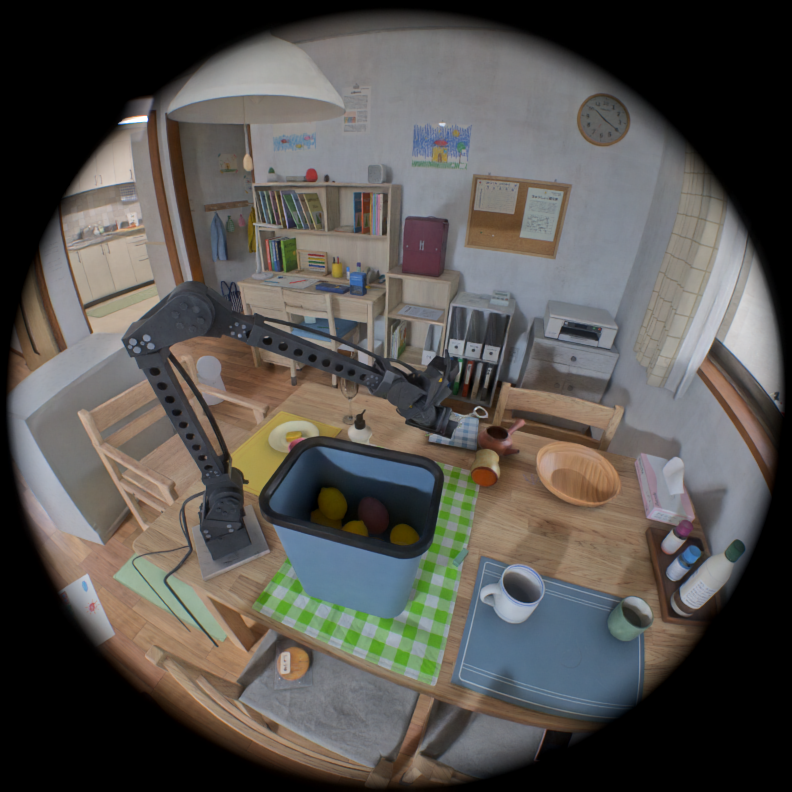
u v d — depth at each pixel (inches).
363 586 22.18
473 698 20.79
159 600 49.60
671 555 29.61
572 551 30.66
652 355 52.66
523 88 67.96
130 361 62.50
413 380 28.90
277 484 21.68
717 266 37.25
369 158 87.62
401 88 75.98
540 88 66.75
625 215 74.71
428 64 71.13
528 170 77.20
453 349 95.26
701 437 40.41
